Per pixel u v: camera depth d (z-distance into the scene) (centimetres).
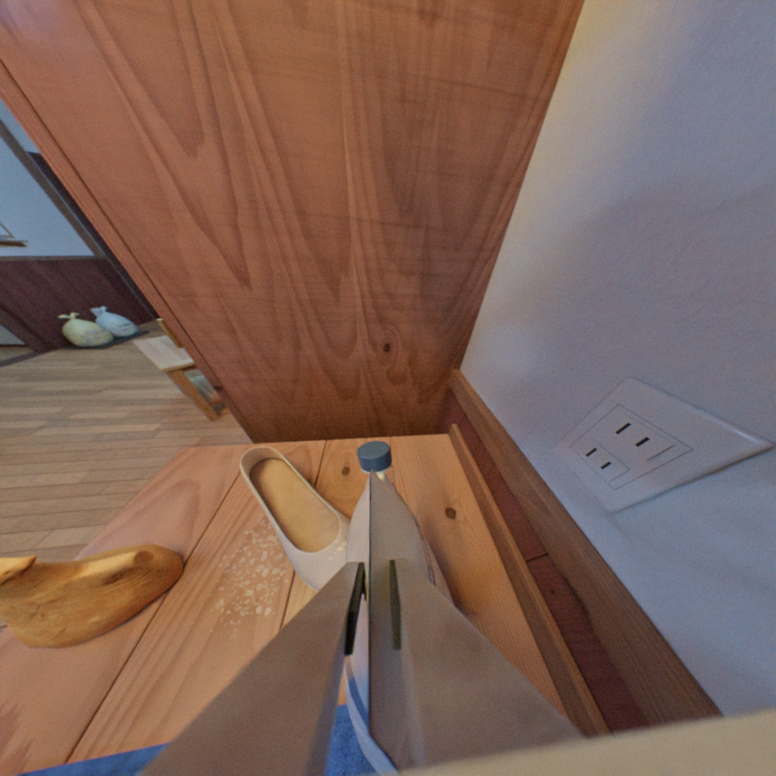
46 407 144.7
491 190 26.7
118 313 268.6
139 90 19.1
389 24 18.3
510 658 21.8
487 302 35.2
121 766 16.1
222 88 19.6
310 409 50.2
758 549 10.6
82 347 219.1
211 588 24.9
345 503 34.3
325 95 20.5
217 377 41.5
